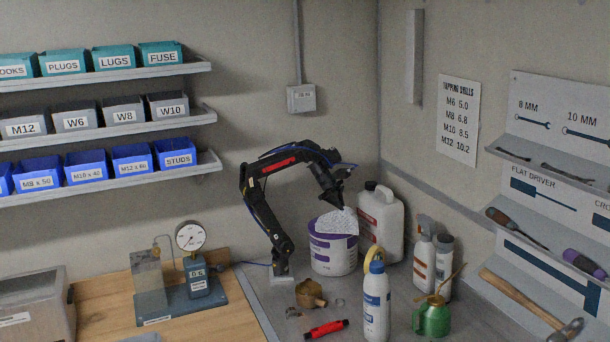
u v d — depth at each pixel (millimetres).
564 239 1184
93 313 1715
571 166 1131
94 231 1742
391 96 1903
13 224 1638
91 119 1471
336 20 1837
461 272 1673
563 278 1245
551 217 1248
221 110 1780
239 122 1817
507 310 1309
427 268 1693
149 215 1798
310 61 1848
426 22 1618
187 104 1560
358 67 1927
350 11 1847
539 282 1322
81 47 1556
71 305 1611
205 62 1522
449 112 1576
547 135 1216
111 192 1724
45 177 1471
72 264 1748
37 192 1457
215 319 1652
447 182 1660
